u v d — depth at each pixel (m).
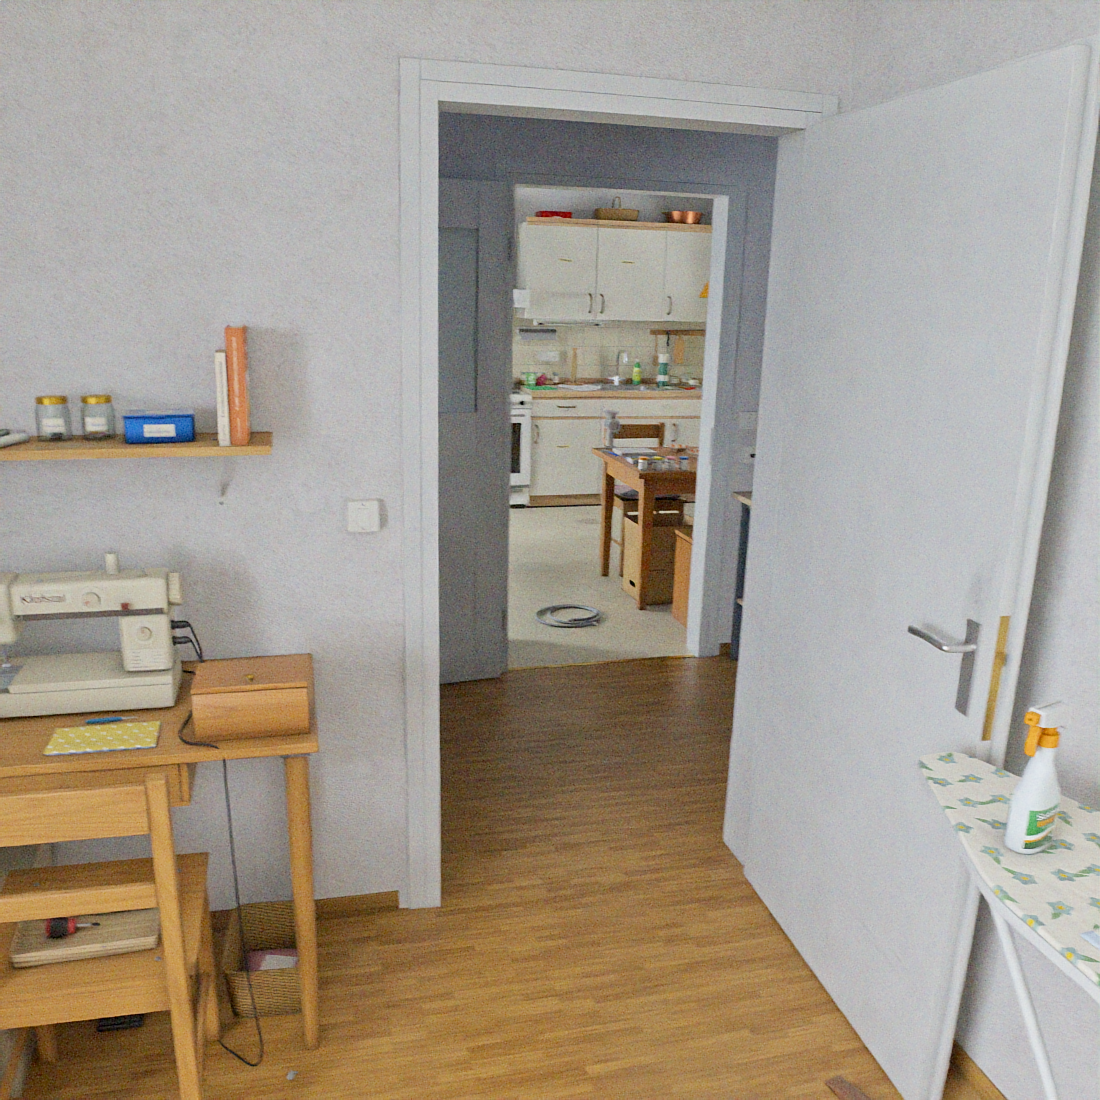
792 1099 2.006
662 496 5.670
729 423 4.242
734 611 4.435
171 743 1.875
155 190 2.030
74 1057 2.055
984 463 1.706
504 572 4.160
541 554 6.192
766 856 2.646
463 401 3.857
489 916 2.597
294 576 2.317
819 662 2.326
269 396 2.197
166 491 2.194
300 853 1.973
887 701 2.038
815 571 2.332
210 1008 2.091
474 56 2.119
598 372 7.894
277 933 2.411
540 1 2.123
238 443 2.022
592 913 2.621
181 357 2.129
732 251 4.046
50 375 2.071
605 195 7.543
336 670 2.403
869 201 2.037
